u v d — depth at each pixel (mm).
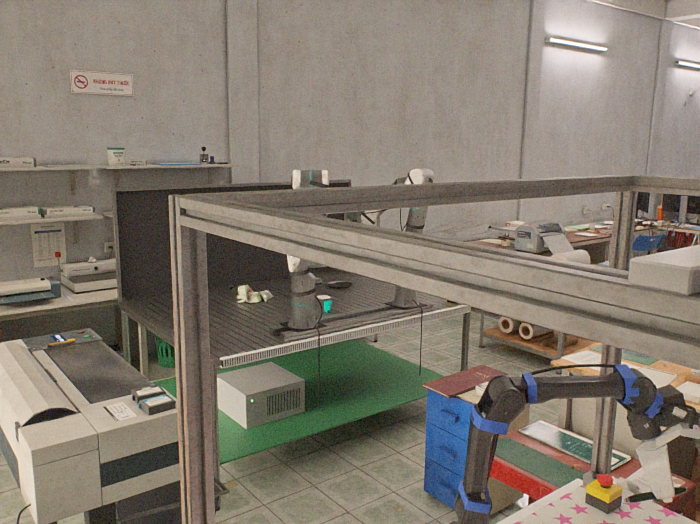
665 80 8932
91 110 4311
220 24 4784
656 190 1577
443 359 5253
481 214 6989
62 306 3772
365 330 3438
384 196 1129
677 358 351
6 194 4072
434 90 6259
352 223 626
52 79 4133
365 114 5773
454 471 3016
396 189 1133
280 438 3345
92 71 4272
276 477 3389
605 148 8323
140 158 4568
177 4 4560
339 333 3335
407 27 5920
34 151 4134
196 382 956
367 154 5860
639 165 8931
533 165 7364
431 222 6522
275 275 4599
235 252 4368
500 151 7022
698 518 2775
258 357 3041
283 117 5247
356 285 4427
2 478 3345
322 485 3317
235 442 3294
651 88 8807
